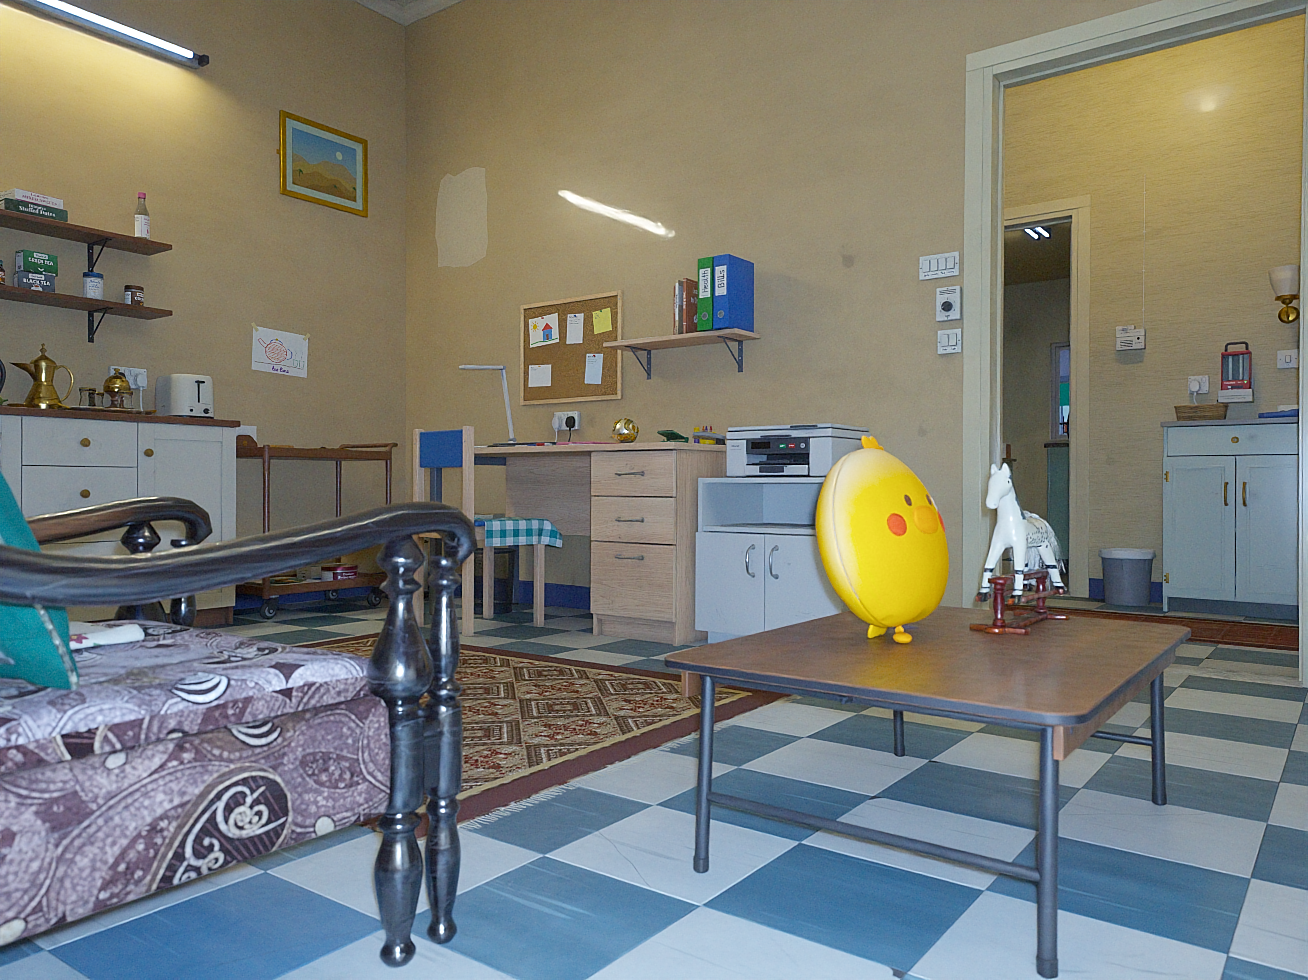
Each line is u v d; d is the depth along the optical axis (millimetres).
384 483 5228
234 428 4056
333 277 4970
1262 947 1256
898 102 3627
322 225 4918
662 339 4027
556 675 2955
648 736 2238
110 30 4065
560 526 4447
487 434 4952
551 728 2316
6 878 832
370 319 5154
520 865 1496
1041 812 1181
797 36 3883
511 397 4849
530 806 1766
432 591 4315
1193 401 4837
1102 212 5090
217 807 980
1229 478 4414
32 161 3865
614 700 2616
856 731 2311
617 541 3653
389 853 1176
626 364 4405
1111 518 5058
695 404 4175
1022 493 10958
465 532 1251
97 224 4056
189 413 4002
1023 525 1774
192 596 1648
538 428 4736
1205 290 4809
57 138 3938
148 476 3773
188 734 991
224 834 986
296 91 4802
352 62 5067
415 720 1177
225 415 4501
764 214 3971
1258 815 1753
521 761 2041
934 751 2143
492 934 1268
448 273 5133
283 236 4742
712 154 4126
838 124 3774
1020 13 3365
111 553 3664
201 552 973
